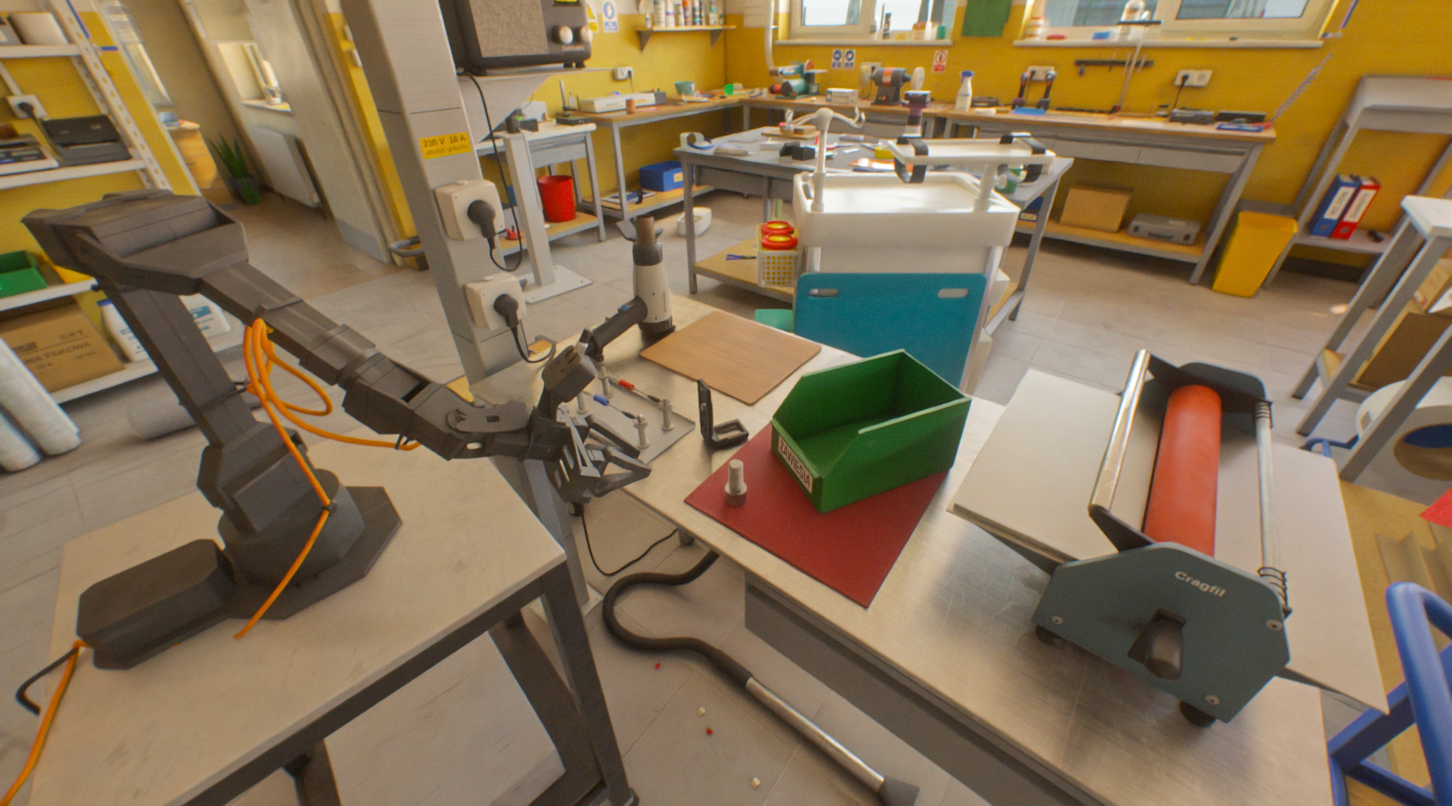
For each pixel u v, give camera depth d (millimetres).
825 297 1647
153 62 4916
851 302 1646
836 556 675
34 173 2101
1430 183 3028
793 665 1424
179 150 4756
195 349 548
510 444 542
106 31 2402
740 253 3434
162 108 5049
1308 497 614
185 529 733
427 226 933
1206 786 471
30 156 2115
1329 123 3182
